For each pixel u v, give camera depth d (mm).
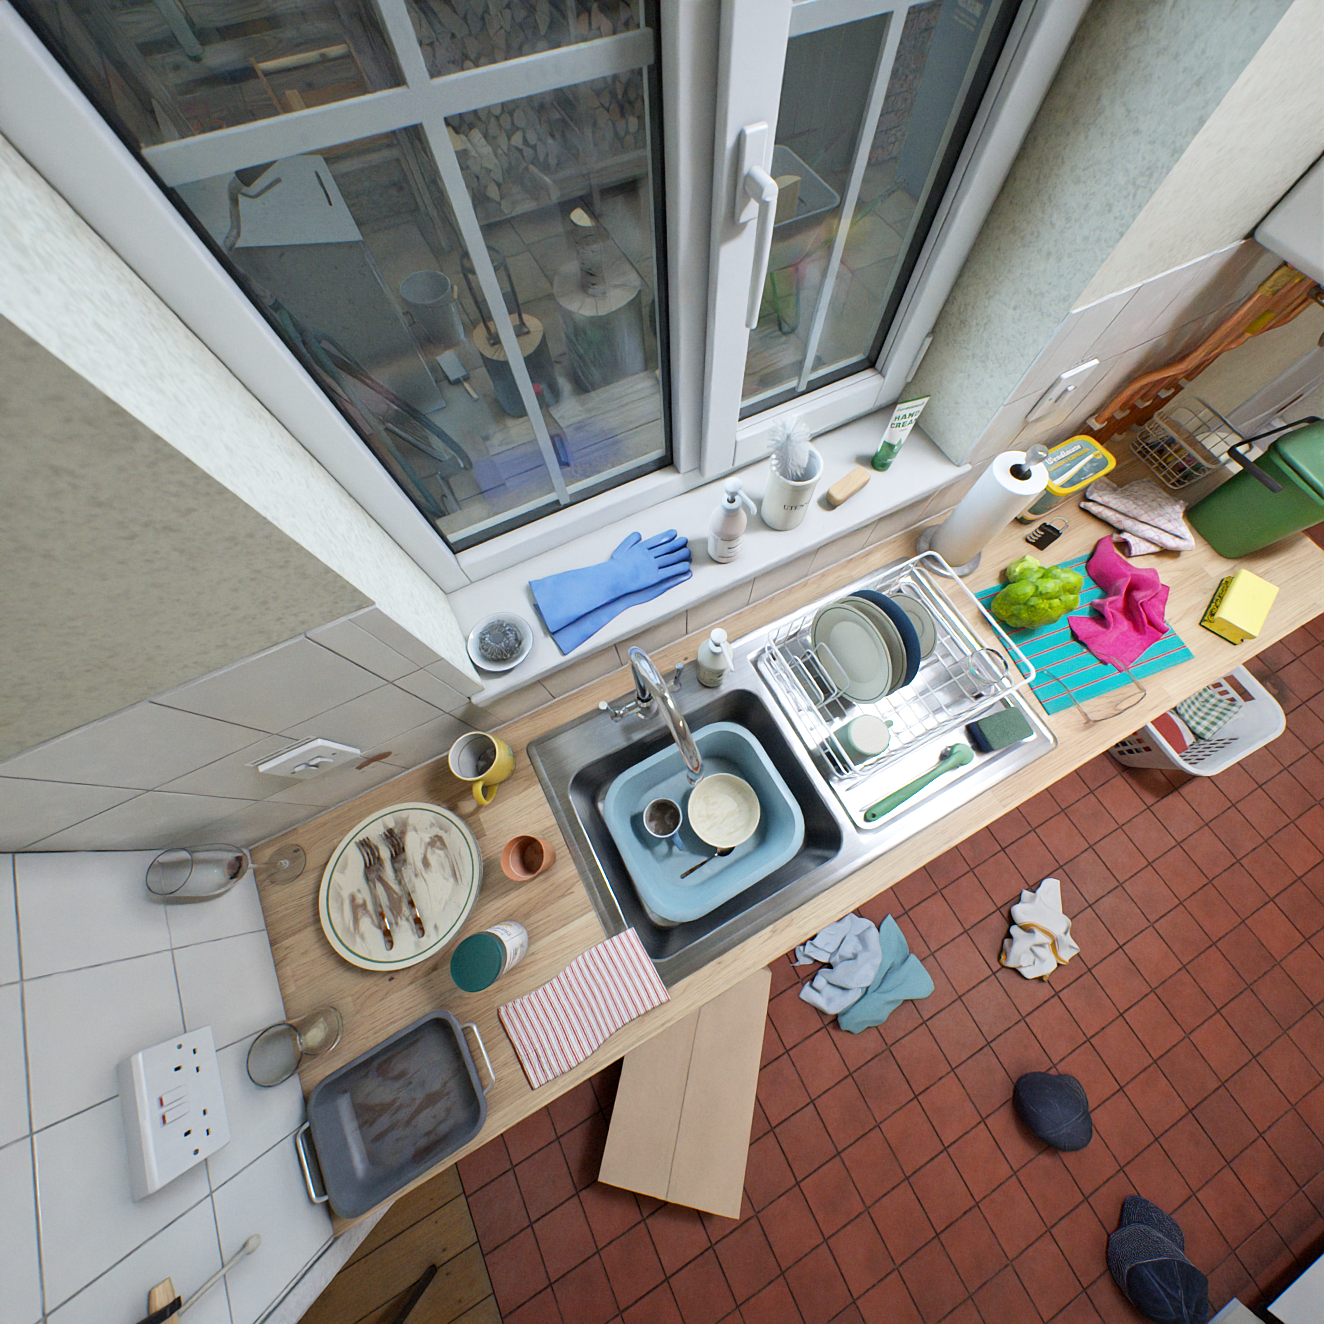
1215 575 1023
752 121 428
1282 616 991
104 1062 521
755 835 1000
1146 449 1121
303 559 401
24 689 380
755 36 381
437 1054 724
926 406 900
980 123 554
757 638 961
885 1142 1416
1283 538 1010
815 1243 1340
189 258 352
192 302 371
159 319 348
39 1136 453
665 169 466
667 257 537
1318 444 885
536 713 907
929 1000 1539
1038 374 734
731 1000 1364
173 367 335
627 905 857
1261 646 967
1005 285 690
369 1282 1305
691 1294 1302
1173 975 1569
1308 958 1588
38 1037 484
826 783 866
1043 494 977
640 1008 744
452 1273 1312
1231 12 430
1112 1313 1296
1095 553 1008
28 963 502
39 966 509
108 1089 514
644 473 819
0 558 298
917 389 901
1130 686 936
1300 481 876
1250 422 2057
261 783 661
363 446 541
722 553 793
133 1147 505
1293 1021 1528
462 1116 698
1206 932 1612
